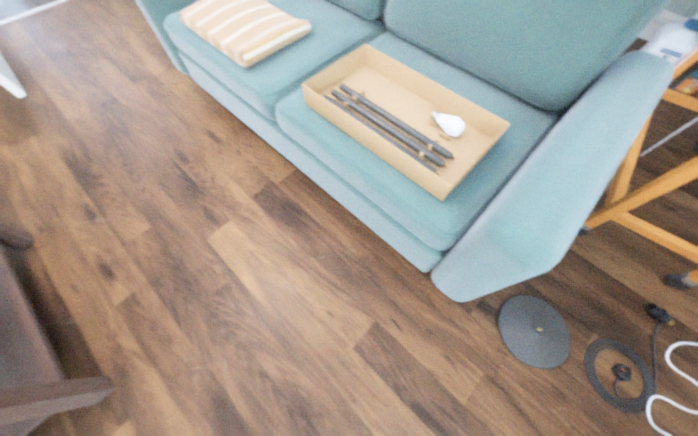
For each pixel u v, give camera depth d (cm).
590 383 90.4
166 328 98.2
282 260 110.1
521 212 52.6
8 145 138.2
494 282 63.1
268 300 102.8
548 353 92.7
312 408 87.2
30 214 119.8
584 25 64.2
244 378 91.0
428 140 75.4
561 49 69.9
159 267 108.7
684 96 125.2
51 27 187.5
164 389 89.6
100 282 105.9
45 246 112.8
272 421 85.6
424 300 102.8
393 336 97.0
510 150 80.2
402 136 76.1
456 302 102.5
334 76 89.0
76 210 120.8
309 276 107.1
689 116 148.1
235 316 100.1
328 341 96.3
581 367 92.6
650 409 87.1
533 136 83.9
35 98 154.4
